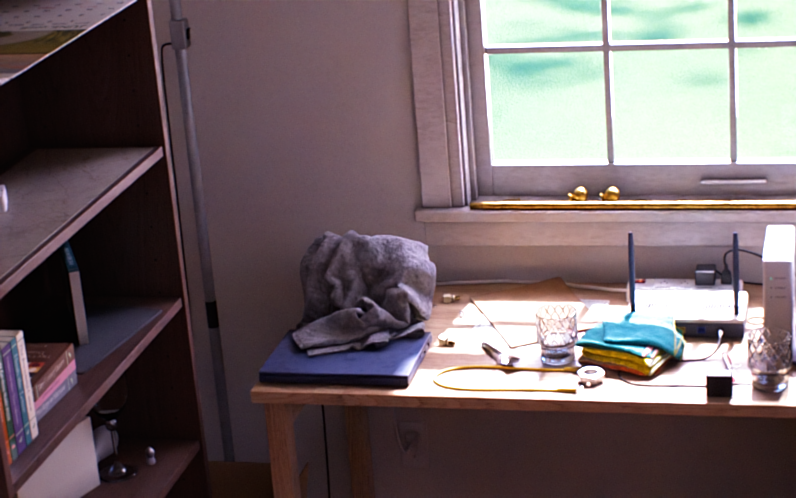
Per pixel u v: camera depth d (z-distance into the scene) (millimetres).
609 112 3813
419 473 4152
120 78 3291
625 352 3402
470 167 3902
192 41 3925
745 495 3971
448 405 3387
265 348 4139
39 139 3374
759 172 3773
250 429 4222
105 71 3294
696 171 3805
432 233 3925
